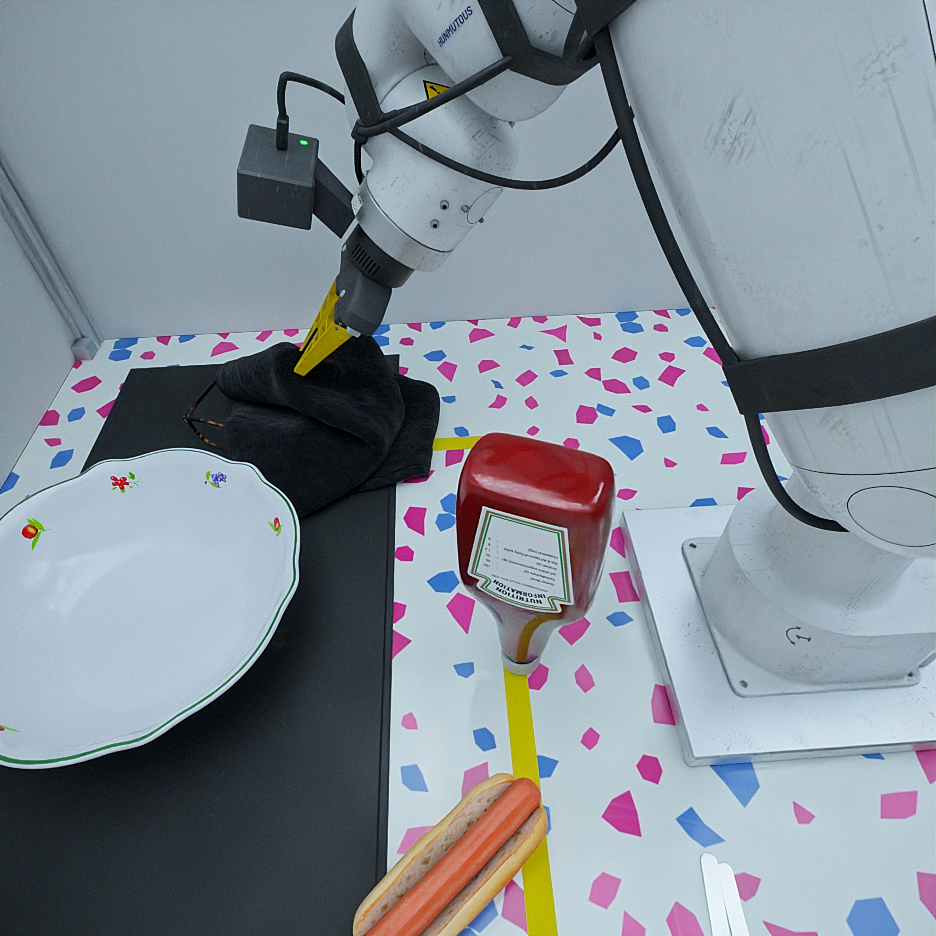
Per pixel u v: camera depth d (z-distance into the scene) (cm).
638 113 19.5
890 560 34.5
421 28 32.9
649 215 20.3
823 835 37.7
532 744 41.7
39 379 64.6
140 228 64.3
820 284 18.0
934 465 19.4
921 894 35.6
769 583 39.0
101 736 38.9
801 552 37.3
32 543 47.7
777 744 39.7
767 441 60.2
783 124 16.3
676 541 50.4
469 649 46.4
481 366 68.9
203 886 36.5
